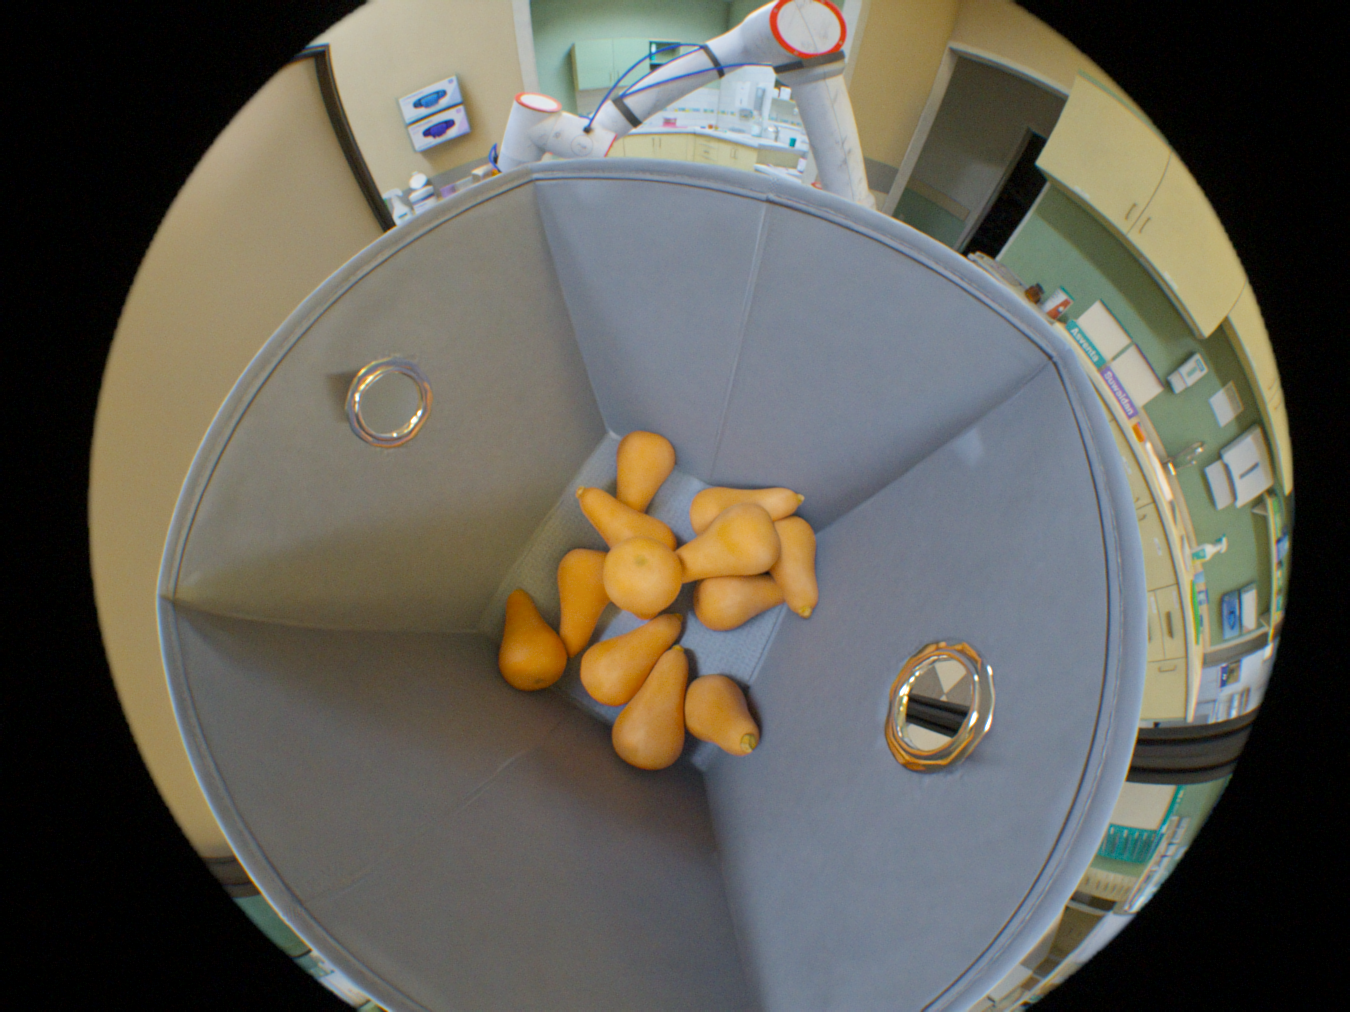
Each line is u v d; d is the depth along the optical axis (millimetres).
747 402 225
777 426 233
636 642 268
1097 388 553
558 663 245
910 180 1745
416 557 186
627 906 70
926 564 136
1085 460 57
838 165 303
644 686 252
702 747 270
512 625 254
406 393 428
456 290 126
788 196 90
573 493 367
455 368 156
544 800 121
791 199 90
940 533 135
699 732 228
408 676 144
